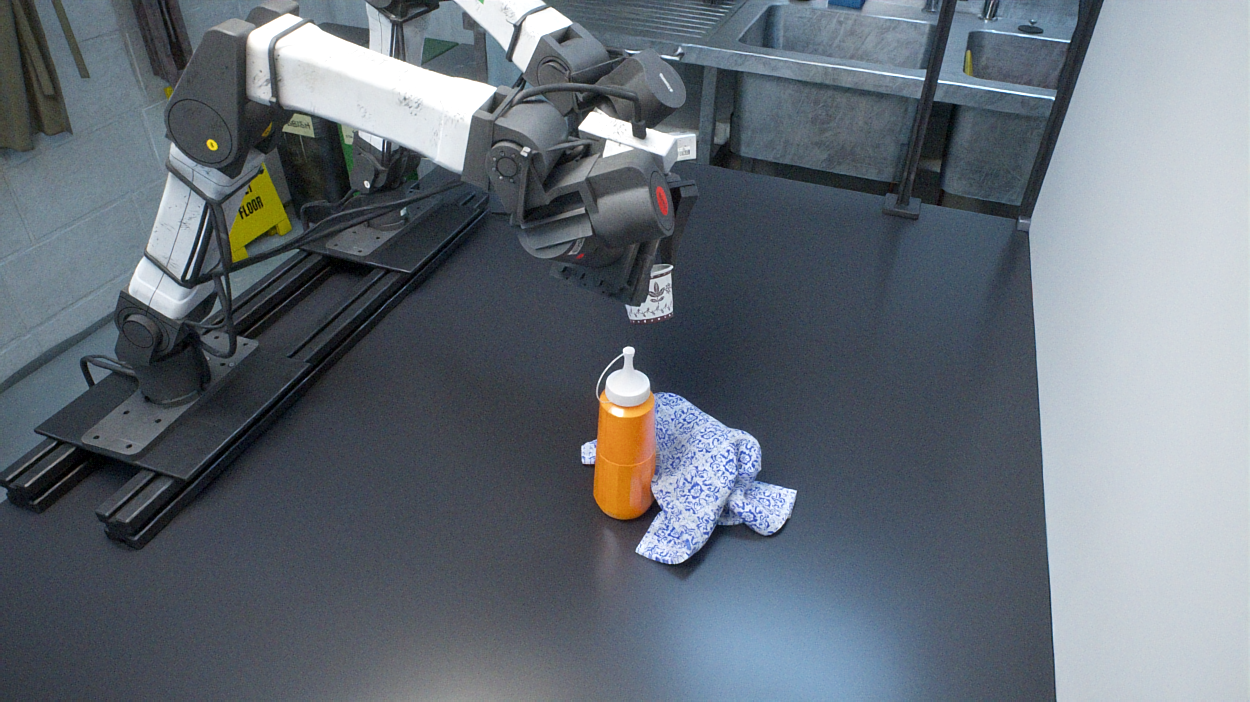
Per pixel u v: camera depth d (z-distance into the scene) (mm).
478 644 741
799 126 2212
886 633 765
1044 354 1070
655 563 820
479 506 871
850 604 789
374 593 780
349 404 991
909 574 819
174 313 810
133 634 736
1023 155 2058
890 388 1050
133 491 818
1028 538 861
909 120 2111
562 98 908
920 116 1340
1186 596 518
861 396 1036
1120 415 721
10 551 803
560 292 1200
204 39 623
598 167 667
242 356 967
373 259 1166
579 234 673
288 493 876
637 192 655
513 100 664
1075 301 971
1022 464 949
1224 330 551
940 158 2485
